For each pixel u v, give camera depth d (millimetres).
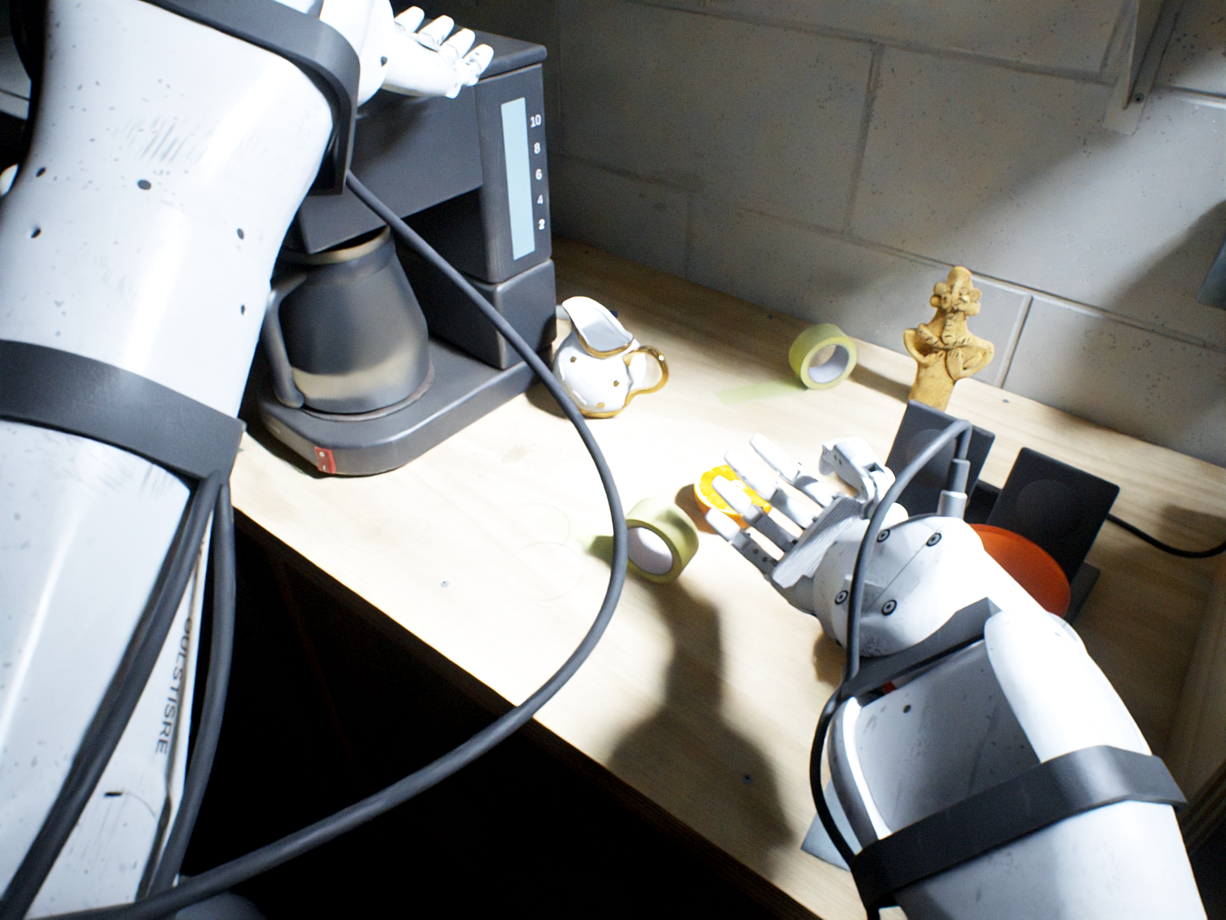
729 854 520
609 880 1103
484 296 802
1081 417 873
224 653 230
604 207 1122
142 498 222
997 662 299
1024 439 841
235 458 246
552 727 587
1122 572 703
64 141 243
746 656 635
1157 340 790
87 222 231
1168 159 711
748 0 862
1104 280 792
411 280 872
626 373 820
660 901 1004
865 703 363
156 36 255
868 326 972
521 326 836
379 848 1421
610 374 814
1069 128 745
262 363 939
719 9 885
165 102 253
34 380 212
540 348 875
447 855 1413
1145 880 260
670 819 544
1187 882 273
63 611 197
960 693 311
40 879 171
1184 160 704
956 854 285
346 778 1328
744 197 984
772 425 856
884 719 333
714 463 810
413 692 1387
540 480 789
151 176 244
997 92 765
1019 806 275
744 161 960
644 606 672
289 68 274
